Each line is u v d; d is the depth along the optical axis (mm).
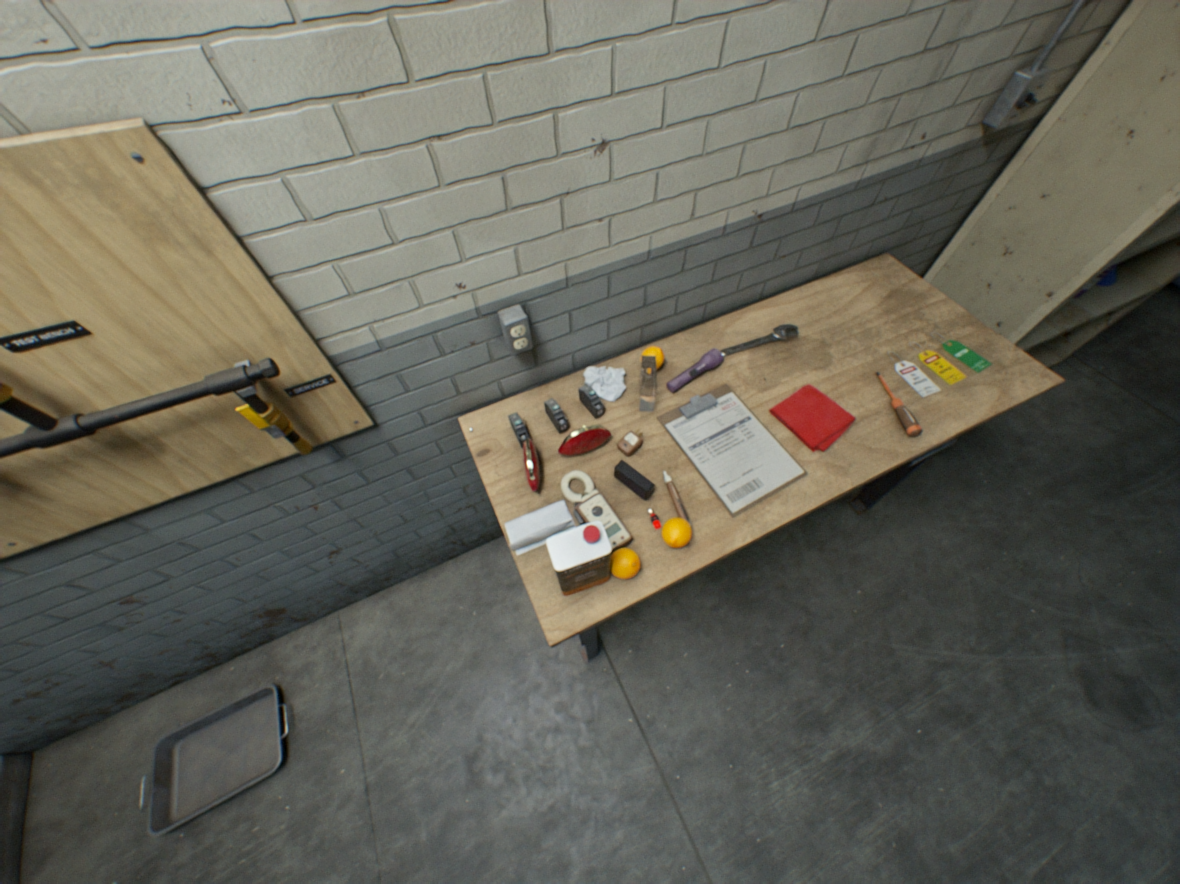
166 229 647
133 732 1617
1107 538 1939
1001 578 1853
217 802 1458
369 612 1806
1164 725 1602
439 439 1285
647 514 1078
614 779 1517
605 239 1015
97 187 589
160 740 1547
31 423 703
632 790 1502
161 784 1508
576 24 692
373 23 596
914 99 1115
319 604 1704
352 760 1556
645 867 1407
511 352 1085
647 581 995
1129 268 2025
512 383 1243
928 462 2134
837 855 1422
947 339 1360
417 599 1831
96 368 744
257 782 1533
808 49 892
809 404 1227
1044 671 1681
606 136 839
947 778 1519
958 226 1681
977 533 1951
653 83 806
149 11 519
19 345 679
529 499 1102
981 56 1111
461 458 1401
